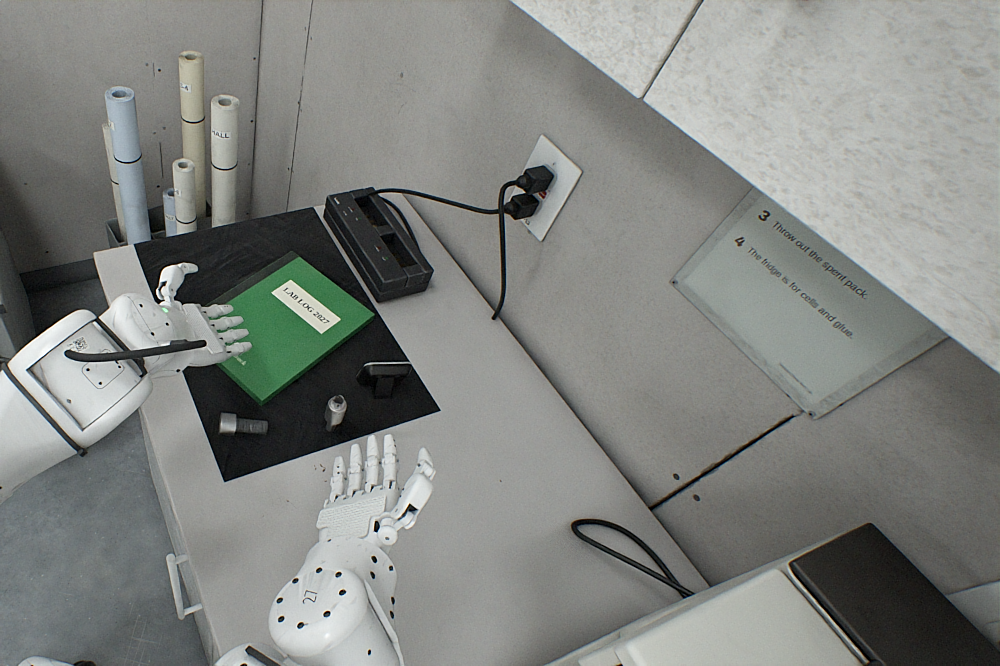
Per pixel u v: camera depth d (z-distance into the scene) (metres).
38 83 1.591
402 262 1.044
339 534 0.558
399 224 1.061
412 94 1.124
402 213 1.146
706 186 0.667
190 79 1.434
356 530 0.552
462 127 1.018
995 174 0.253
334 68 1.372
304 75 1.523
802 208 0.321
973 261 0.265
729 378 0.699
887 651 0.439
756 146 0.333
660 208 0.724
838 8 0.286
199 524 0.771
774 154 0.326
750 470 0.704
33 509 1.673
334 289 1.011
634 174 0.745
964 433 0.518
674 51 0.361
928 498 0.554
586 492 0.838
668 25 0.361
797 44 0.304
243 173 2.081
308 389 0.907
